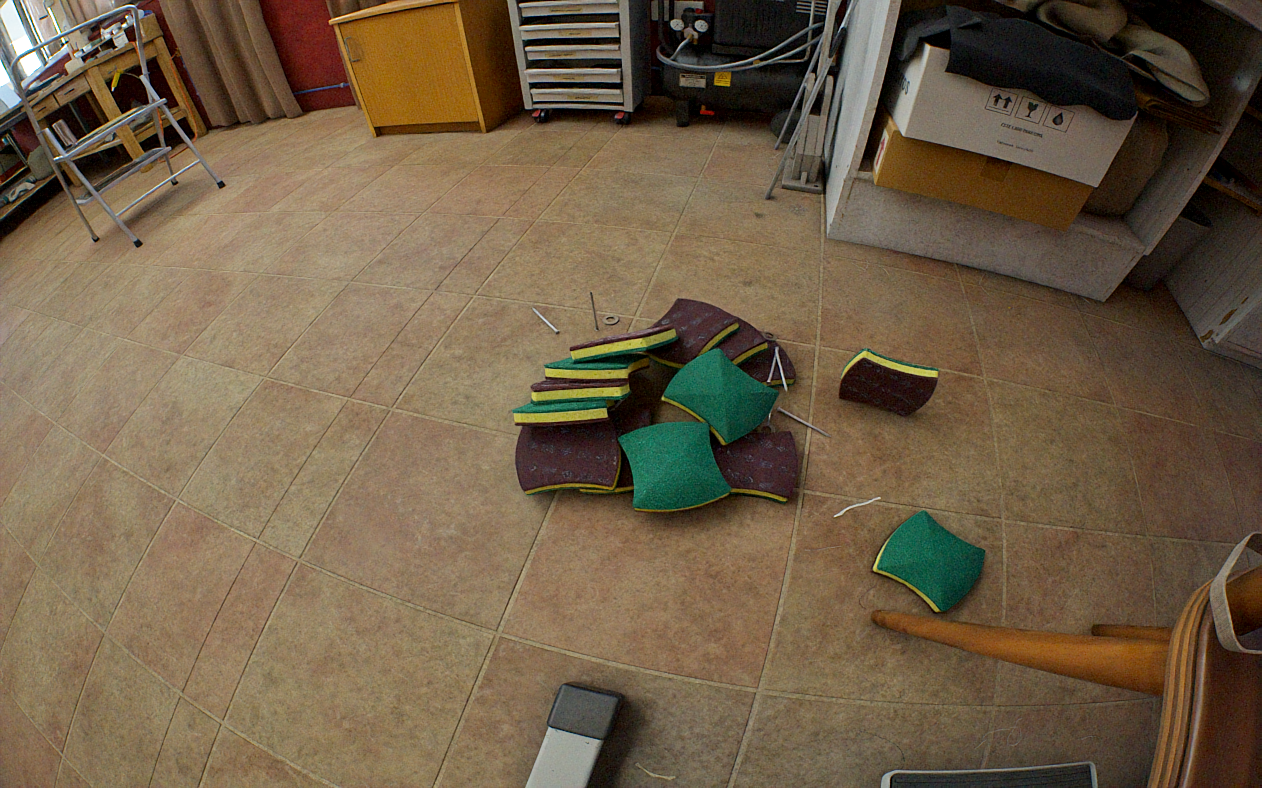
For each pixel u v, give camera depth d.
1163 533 0.549
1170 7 0.456
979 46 0.505
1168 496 0.589
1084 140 0.564
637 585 0.579
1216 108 0.452
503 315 0.889
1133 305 0.908
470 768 0.425
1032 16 0.573
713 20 1.190
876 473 0.666
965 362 0.795
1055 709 0.415
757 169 1.249
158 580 0.548
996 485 0.639
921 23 0.574
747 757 0.434
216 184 1.486
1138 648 0.181
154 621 0.504
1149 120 0.561
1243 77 0.354
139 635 0.485
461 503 0.654
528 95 1.418
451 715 0.468
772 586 0.571
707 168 1.251
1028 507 0.611
